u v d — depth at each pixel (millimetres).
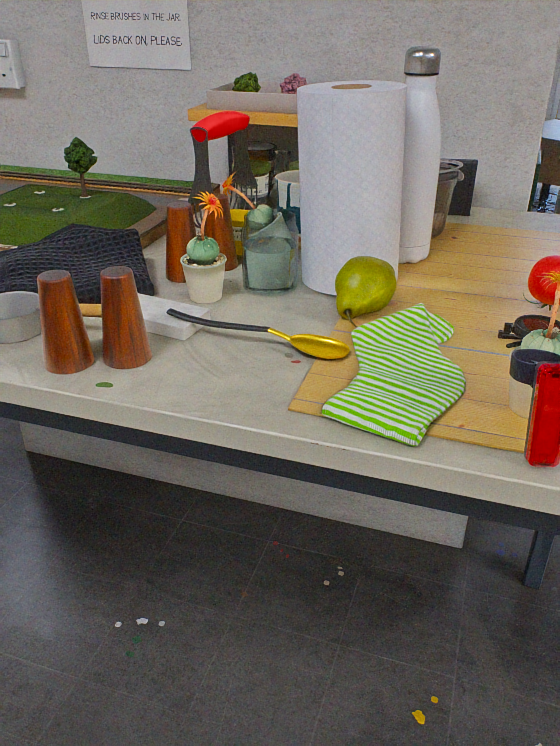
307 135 742
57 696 1215
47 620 1360
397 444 551
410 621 1358
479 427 567
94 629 1341
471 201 1083
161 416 596
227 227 864
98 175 1235
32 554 1518
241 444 582
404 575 1464
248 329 692
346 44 1094
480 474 520
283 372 654
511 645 1309
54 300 618
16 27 1261
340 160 730
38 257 805
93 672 1257
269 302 798
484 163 1115
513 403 583
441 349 689
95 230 868
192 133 928
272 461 647
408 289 825
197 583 1445
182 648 1303
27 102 1330
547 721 1174
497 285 836
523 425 570
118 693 1220
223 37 1150
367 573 1469
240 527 1594
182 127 1253
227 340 713
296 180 965
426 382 622
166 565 1490
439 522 1514
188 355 684
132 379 642
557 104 5097
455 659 1282
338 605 1393
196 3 1137
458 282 845
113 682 1239
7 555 1516
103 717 1180
